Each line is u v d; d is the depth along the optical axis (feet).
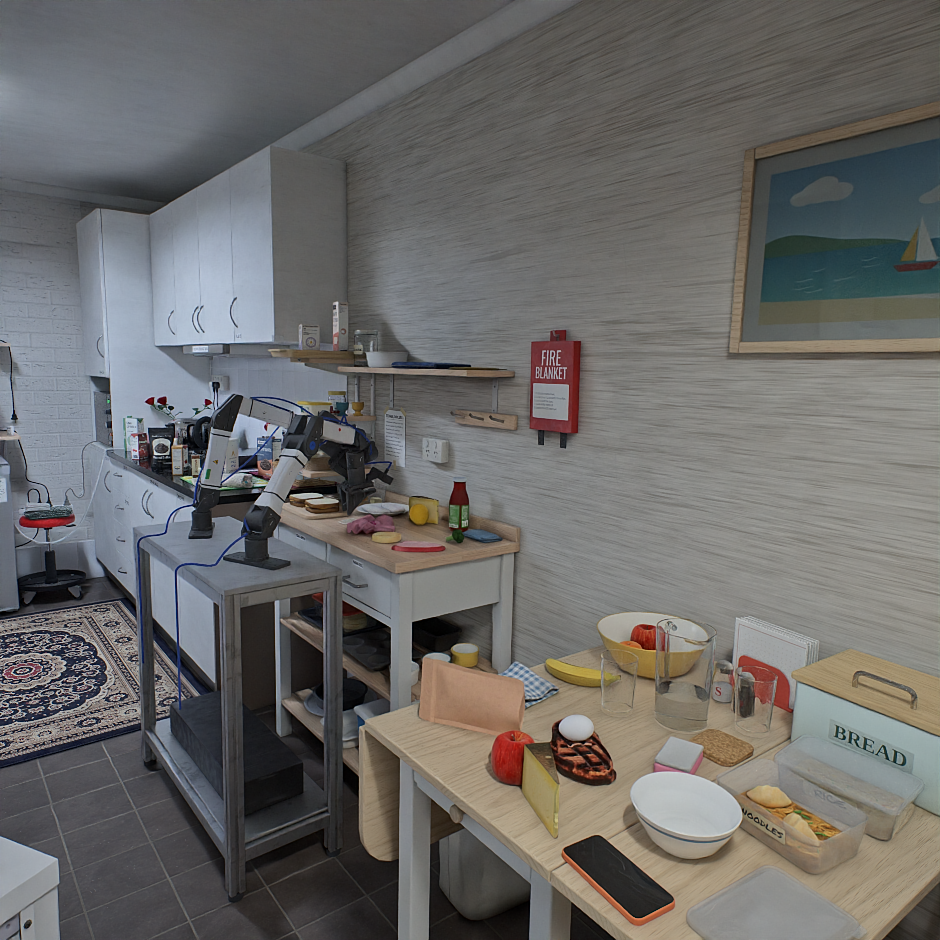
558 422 6.553
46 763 8.350
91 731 9.019
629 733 4.332
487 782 3.788
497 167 7.126
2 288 13.790
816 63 4.635
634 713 4.585
